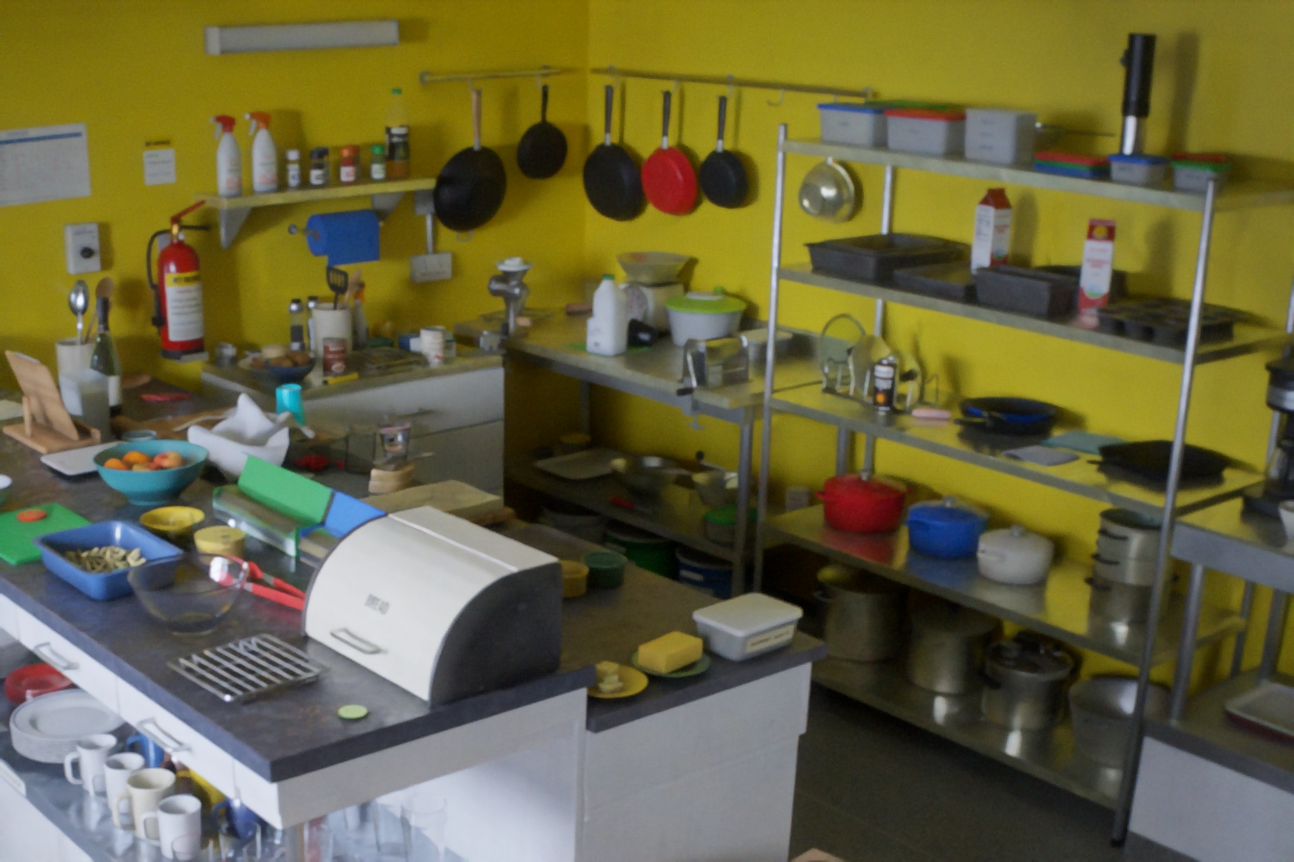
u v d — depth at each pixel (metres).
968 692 4.882
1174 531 3.893
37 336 5.059
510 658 2.763
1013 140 4.367
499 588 2.703
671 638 3.081
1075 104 4.419
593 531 6.043
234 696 2.692
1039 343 4.706
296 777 2.582
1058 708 4.652
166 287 5.127
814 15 5.057
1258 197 3.780
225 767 2.688
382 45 5.337
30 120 4.831
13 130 4.811
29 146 4.854
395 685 2.776
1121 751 4.402
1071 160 4.027
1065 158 4.037
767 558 5.795
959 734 4.650
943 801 4.558
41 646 3.170
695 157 5.611
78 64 4.860
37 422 4.283
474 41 5.616
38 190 4.913
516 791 3.095
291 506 3.444
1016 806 4.525
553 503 6.222
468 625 2.689
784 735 3.239
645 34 5.653
